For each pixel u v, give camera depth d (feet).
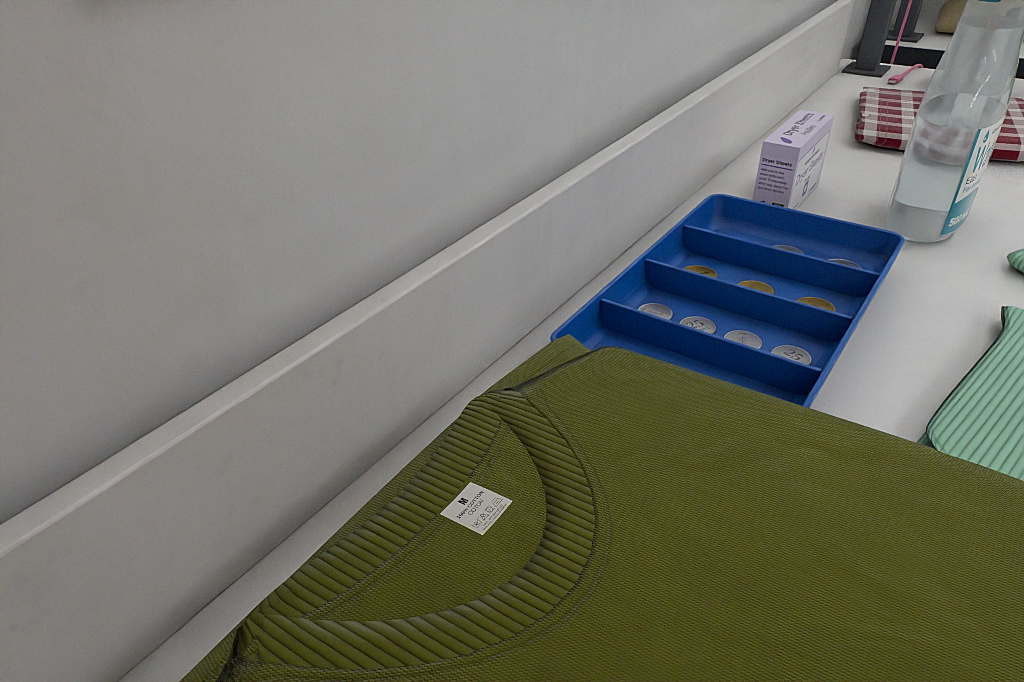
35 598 0.862
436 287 1.308
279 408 1.084
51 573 0.868
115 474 0.904
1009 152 2.333
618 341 1.600
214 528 1.054
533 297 1.614
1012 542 0.885
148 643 1.023
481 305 1.449
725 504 0.950
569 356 1.239
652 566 0.875
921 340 1.601
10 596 0.836
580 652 0.788
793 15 2.765
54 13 0.770
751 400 1.120
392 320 1.235
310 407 1.137
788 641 0.789
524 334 1.634
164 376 1.011
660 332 1.558
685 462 1.016
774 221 1.964
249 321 1.101
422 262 1.397
